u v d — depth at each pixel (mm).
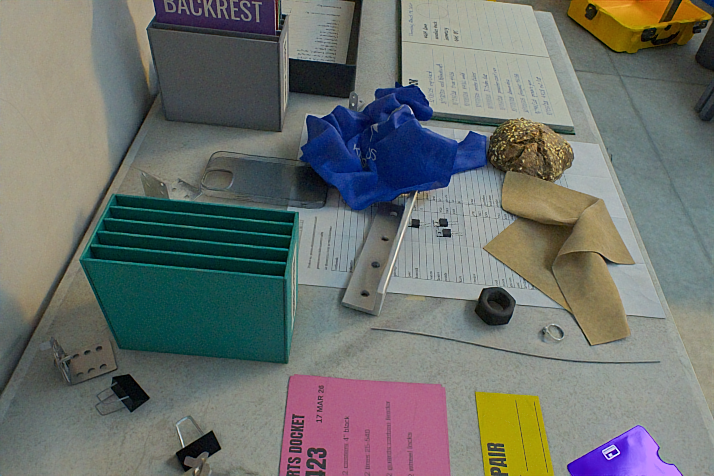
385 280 534
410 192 621
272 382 497
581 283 592
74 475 429
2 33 439
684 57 2909
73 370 483
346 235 623
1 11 435
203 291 430
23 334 511
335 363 515
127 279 423
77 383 477
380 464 456
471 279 597
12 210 475
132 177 655
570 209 685
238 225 455
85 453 441
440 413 491
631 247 653
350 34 926
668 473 473
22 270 499
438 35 933
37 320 533
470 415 493
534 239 645
